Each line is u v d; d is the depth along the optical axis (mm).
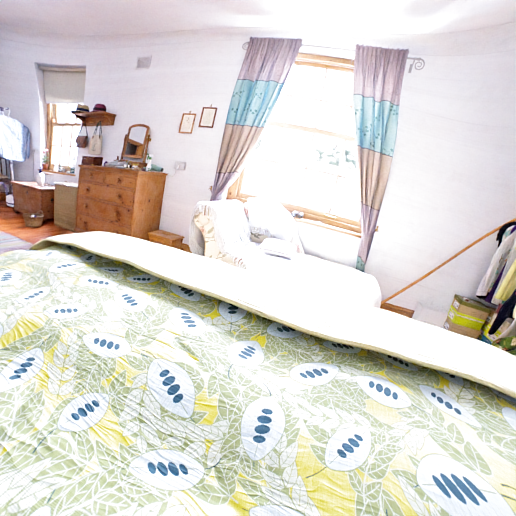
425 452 228
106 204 2509
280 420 256
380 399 308
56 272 445
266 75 2121
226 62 2284
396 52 1708
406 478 202
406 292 2287
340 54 1982
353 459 216
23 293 360
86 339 300
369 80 1857
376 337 434
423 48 1739
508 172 1762
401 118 1950
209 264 665
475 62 1677
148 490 163
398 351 391
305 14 1728
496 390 362
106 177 2440
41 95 3203
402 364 414
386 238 2248
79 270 481
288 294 566
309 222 2405
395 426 264
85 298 394
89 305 376
